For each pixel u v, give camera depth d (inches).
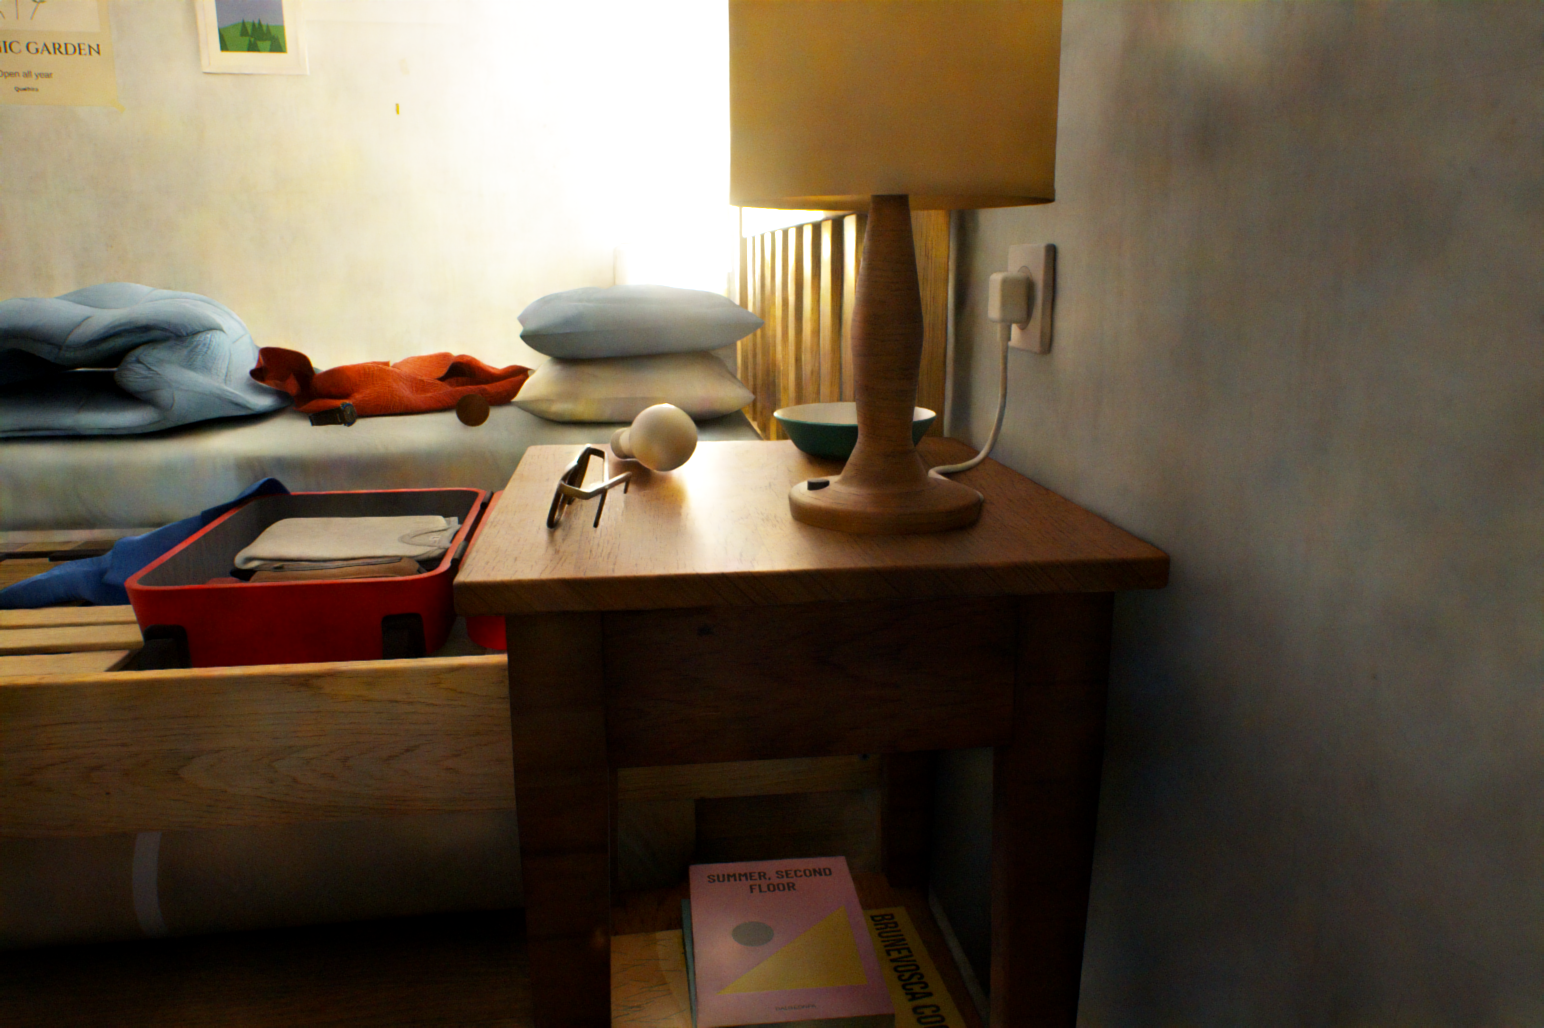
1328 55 19.65
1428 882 17.70
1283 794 21.67
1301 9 20.40
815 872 38.15
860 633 25.49
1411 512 17.86
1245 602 22.85
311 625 48.07
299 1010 43.67
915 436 35.49
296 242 133.71
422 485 73.14
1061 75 31.75
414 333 137.72
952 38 22.60
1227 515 23.46
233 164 130.99
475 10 130.87
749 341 100.41
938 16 22.46
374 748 42.20
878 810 47.10
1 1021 43.02
